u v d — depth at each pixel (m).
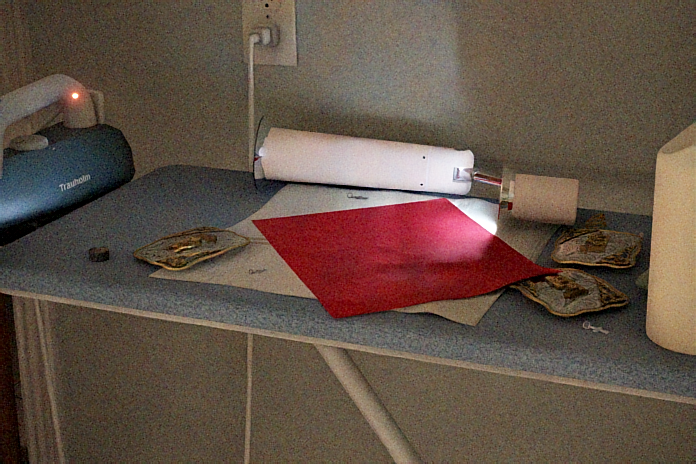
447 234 1.317
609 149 1.435
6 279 1.248
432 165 1.417
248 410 1.652
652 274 1.052
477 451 1.617
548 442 1.574
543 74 1.438
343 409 1.675
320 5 1.517
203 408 1.763
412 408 1.634
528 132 1.465
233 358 1.718
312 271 1.222
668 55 1.379
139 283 1.203
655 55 1.384
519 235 1.312
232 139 1.617
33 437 1.882
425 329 1.096
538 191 1.295
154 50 1.622
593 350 1.050
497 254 1.260
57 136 1.481
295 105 1.569
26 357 1.841
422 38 1.480
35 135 1.459
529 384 1.561
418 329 1.097
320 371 1.671
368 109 1.533
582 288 1.137
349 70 1.528
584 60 1.416
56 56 1.682
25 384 1.856
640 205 1.440
